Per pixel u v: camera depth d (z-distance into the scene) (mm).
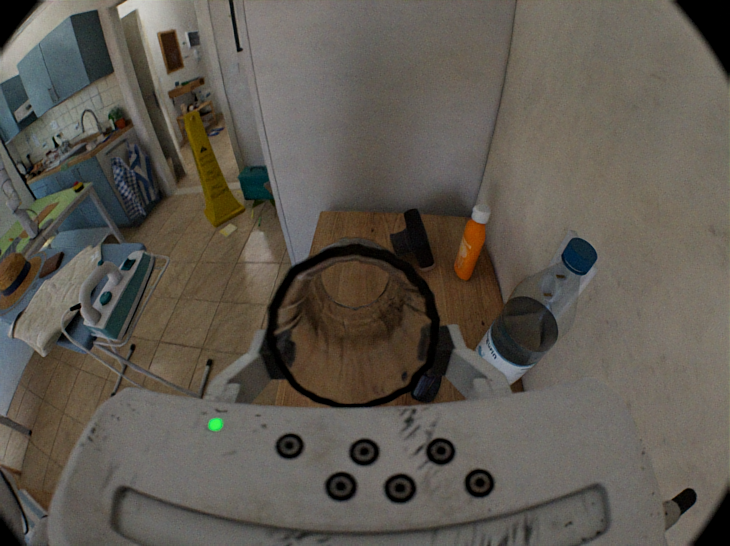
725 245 98
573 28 226
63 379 1229
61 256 690
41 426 983
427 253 583
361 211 831
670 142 142
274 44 469
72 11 866
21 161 1710
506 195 562
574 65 256
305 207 831
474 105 551
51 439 950
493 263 646
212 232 2097
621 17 137
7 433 857
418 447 69
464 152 652
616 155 226
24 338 444
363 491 60
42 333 439
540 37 313
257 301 1649
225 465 64
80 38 966
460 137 622
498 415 74
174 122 3281
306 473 64
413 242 579
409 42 458
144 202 2260
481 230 515
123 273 561
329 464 66
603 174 255
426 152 666
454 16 398
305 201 814
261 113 606
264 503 56
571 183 328
